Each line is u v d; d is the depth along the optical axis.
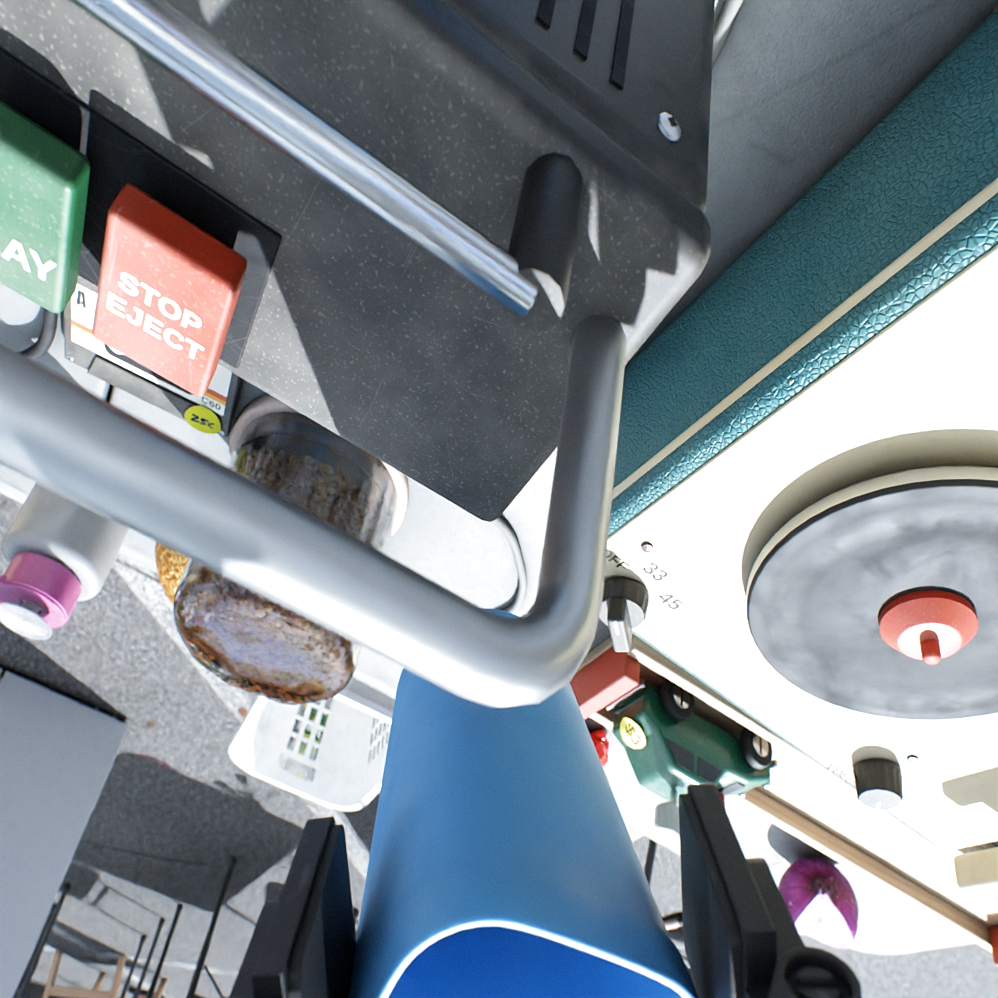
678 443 0.350
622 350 0.175
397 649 0.124
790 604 0.372
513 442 0.207
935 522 0.322
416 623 0.123
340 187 0.131
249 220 0.175
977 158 0.269
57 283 0.178
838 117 0.336
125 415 0.114
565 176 0.151
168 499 0.112
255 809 3.293
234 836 3.559
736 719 0.616
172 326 0.180
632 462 0.378
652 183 0.162
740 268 0.365
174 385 0.501
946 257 0.266
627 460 0.383
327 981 0.151
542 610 0.138
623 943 0.147
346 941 0.167
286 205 0.172
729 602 0.401
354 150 0.130
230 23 0.149
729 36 0.323
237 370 0.208
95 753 2.810
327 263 0.180
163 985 5.801
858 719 0.448
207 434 0.544
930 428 0.308
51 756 2.740
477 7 0.156
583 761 0.189
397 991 0.191
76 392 0.112
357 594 0.121
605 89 0.167
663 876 2.969
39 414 0.107
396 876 0.162
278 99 0.126
